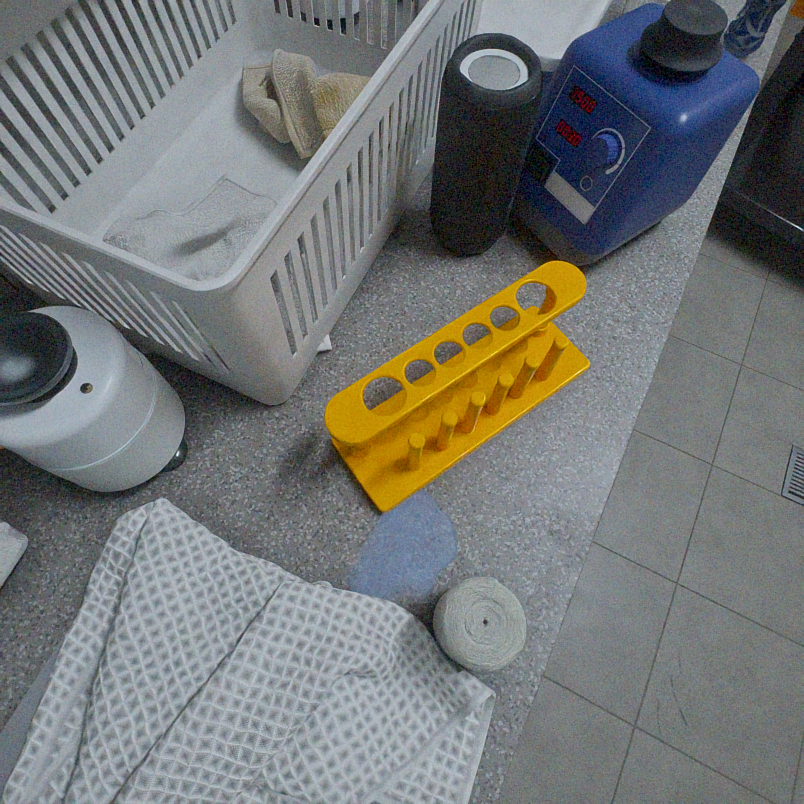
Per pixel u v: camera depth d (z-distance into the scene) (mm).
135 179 562
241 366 391
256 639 358
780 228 1502
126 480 407
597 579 1287
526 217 529
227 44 607
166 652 363
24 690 382
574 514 437
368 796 342
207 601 384
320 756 338
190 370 485
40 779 348
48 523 429
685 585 1284
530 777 1127
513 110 387
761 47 674
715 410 1467
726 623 1252
